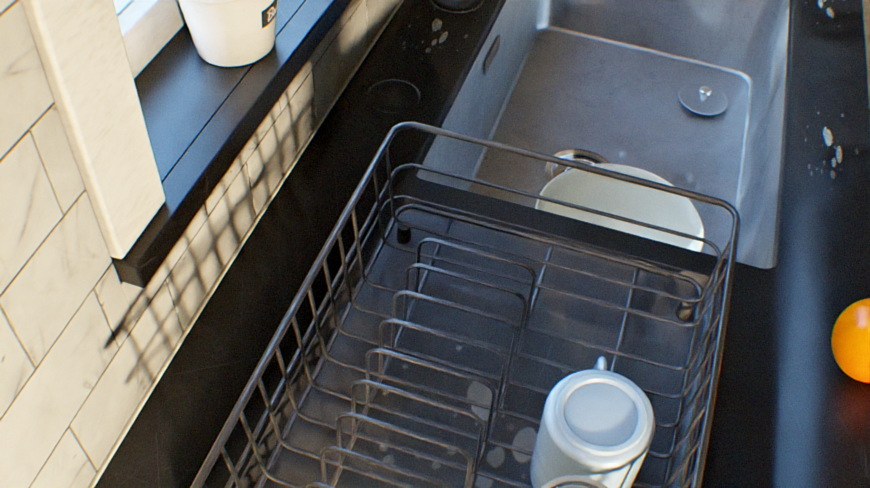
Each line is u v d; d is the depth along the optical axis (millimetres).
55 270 573
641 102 1433
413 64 1066
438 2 1157
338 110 1006
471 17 1138
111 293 652
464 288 832
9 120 489
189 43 823
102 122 567
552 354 784
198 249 779
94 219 605
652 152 1354
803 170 961
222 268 840
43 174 534
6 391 549
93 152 567
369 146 966
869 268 865
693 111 1410
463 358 779
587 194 1204
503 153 1339
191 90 776
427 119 998
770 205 1021
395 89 1033
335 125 988
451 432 729
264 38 791
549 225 894
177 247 739
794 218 910
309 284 672
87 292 619
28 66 492
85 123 549
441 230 880
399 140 973
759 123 1284
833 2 1205
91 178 576
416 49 1087
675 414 744
